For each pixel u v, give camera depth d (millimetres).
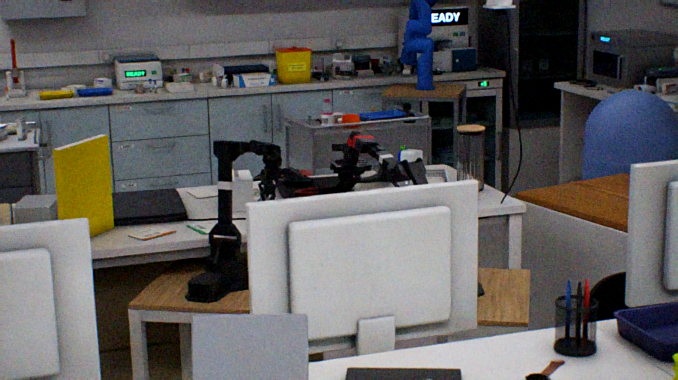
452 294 2266
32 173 5005
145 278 3761
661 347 2017
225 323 1851
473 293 2282
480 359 2064
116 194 3942
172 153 6637
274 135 6808
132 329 3255
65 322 2028
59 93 6566
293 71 6819
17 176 4992
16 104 6278
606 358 2054
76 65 6937
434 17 7182
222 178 3358
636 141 5013
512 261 3830
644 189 2353
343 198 2141
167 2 7024
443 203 2214
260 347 1847
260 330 1847
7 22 6755
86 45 6929
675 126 5078
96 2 6890
